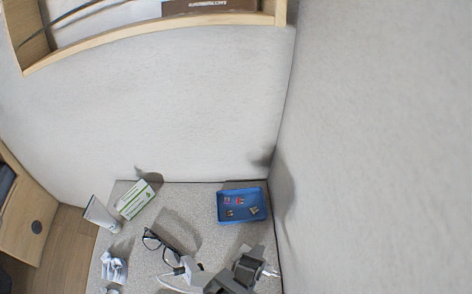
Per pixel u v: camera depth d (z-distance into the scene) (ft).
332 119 0.574
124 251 1.150
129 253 1.145
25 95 0.876
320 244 0.603
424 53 0.172
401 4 0.183
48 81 0.852
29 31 0.468
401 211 0.247
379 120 0.340
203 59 0.904
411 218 0.213
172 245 1.241
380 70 0.313
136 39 0.788
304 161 0.837
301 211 0.846
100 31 0.716
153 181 1.716
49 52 0.691
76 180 1.793
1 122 1.012
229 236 1.312
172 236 1.299
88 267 1.729
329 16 0.480
